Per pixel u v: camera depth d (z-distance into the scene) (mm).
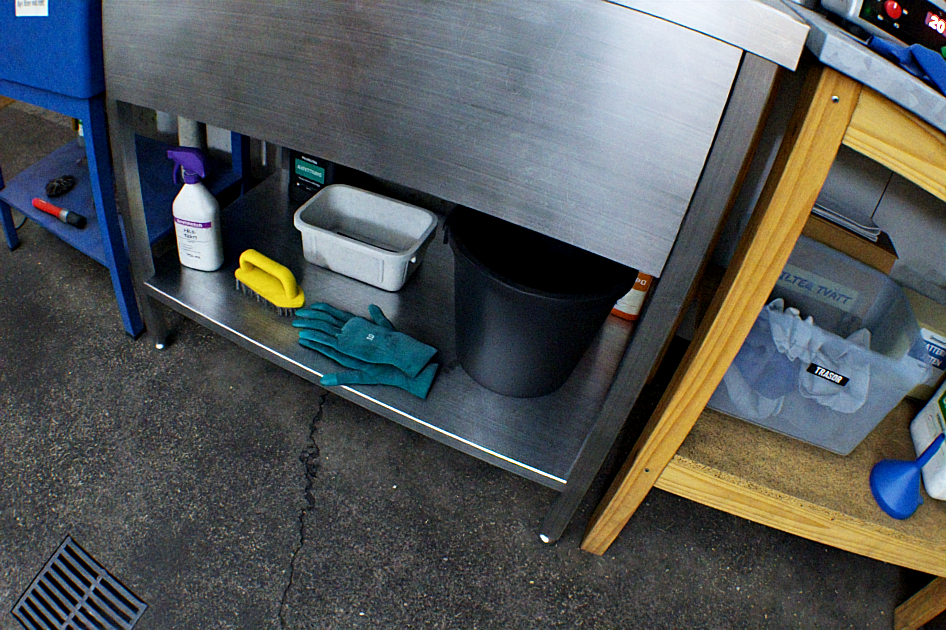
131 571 770
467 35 524
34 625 674
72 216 1073
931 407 835
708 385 694
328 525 943
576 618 884
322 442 1072
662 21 451
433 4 515
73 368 1047
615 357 1095
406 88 579
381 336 983
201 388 1101
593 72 503
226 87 658
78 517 806
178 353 1155
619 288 829
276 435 1060
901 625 846
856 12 576
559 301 787
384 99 596
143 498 882
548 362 906
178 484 926
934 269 979
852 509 737
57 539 756
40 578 686
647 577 961
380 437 1108
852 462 813
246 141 1301
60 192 1164
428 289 1149
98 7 695
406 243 1220
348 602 841
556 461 892
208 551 846
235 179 1331
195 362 1148
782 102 954
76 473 870
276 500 956
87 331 1134
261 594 814
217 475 963
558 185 583
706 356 672
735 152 508
